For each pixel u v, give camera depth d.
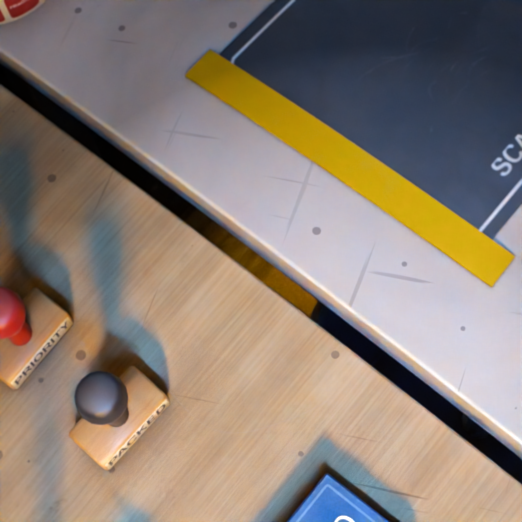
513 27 0.650
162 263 0.609
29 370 0.583
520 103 0.639
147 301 0.604
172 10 0.642
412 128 0.631
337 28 0.642
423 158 0.628
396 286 0.614
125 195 0.616
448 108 0.635
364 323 0.612
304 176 0.624
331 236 0.617
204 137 0.625
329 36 0.641
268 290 0.609
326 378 0.601
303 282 0.627
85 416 0.521
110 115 0.625
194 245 0.612
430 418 0.600
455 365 0.607
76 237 0.609
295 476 0.590
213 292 0.607
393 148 0.628
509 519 0.592
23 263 0.605
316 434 0.595
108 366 0.596
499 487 0.595
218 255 0.612
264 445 0.593
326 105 0.631
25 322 0.567
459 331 0.611
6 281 0.602
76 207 0.613
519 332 0.613
